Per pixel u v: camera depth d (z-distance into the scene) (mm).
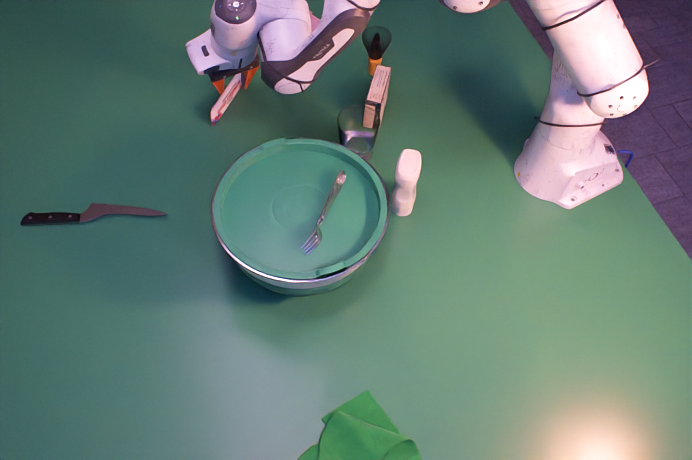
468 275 1391
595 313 1353
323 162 1354
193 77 1666
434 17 1806
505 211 1478
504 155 1562
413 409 1239
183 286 1360
